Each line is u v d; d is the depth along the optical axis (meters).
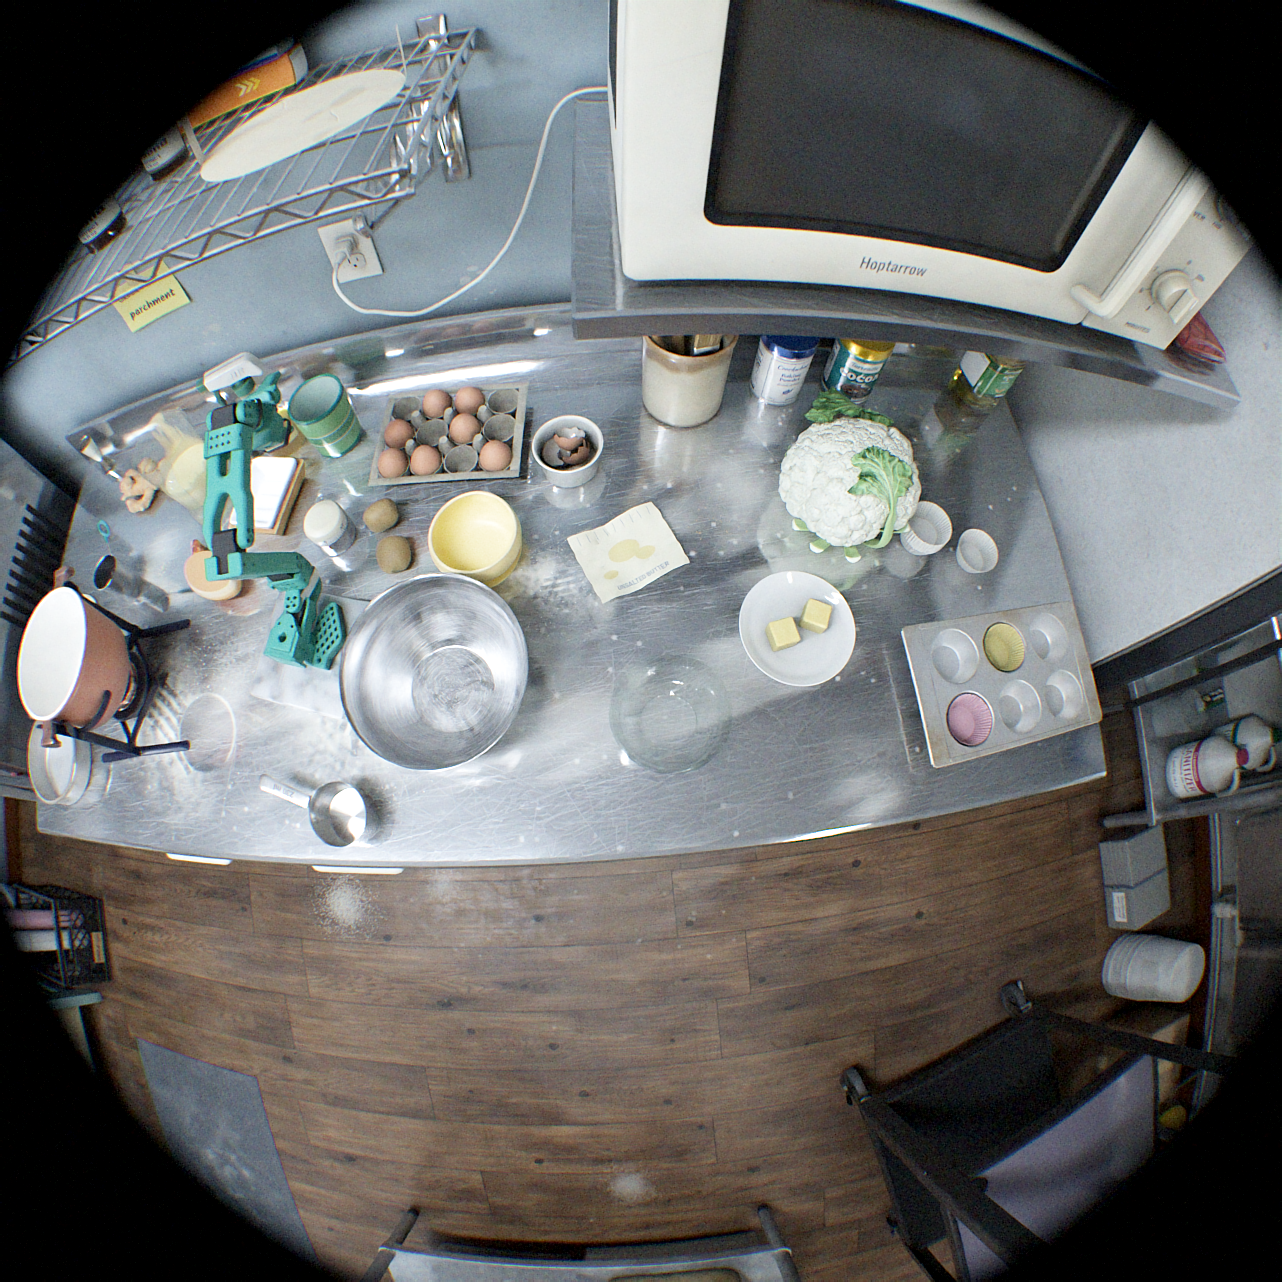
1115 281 0.346
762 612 0.814
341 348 0.819
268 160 0.302
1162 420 0.664
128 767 0.707
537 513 0.848
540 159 0.569
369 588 0.807
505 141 0.571
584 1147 1.332
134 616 0.774
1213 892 1.483
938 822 1.638
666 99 0.239
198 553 0.758
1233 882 1.388
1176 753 1.371
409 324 0.821
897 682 0.806
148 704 0.712
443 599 0.751
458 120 0.521
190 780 0.713
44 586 0.805
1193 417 0.598
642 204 0.313
